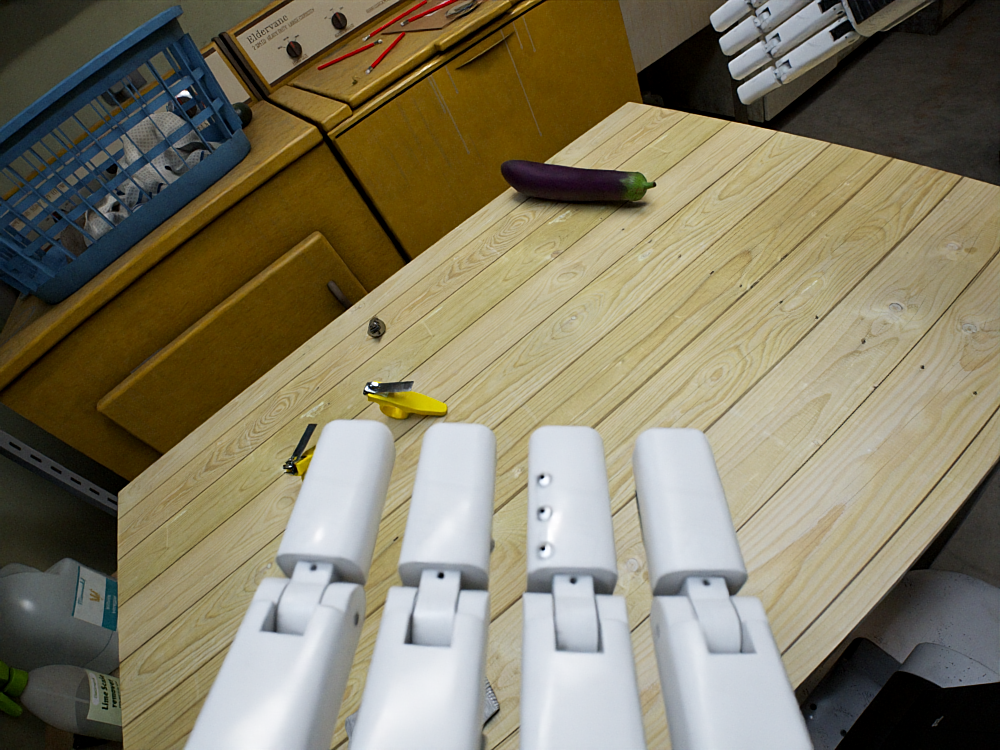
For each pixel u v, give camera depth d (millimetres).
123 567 550
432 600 73
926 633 548
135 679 444
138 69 1266
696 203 559
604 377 459
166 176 926
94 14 1157
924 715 359
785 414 371
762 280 457
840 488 324
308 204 944
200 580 492
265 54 1230
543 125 1105
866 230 445
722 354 426
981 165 1392
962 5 1890
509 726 312
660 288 500
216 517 541
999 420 306
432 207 1063
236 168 907
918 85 1726
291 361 675
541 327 531
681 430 94
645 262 532
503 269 619
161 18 727
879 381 357
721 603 72
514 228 667
